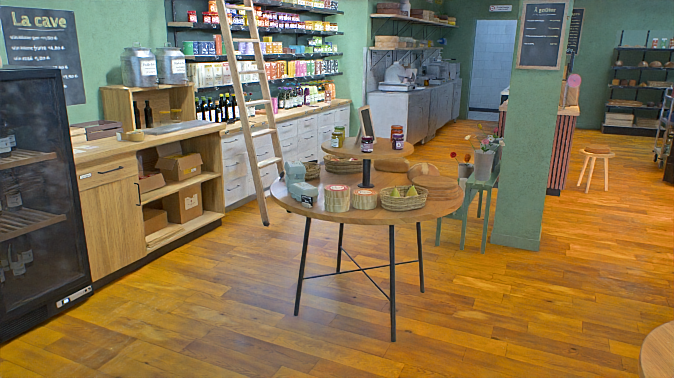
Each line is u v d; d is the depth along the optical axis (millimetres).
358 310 2931
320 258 3631
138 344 2571
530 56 3476
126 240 3212
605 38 9053
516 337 2684
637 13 8751
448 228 4263
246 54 4674
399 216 2309
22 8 2943
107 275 3190
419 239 3023
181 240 3805
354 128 6863
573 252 3804
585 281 3337
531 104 3563
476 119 10560
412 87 6931
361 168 3067
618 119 9213
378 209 2402
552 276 3402
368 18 6419
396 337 2667
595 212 4733
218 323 2774
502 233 3902
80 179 2833
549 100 3507
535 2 3364
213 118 4402
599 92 9322
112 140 3249
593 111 9448
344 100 6613
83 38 3345
